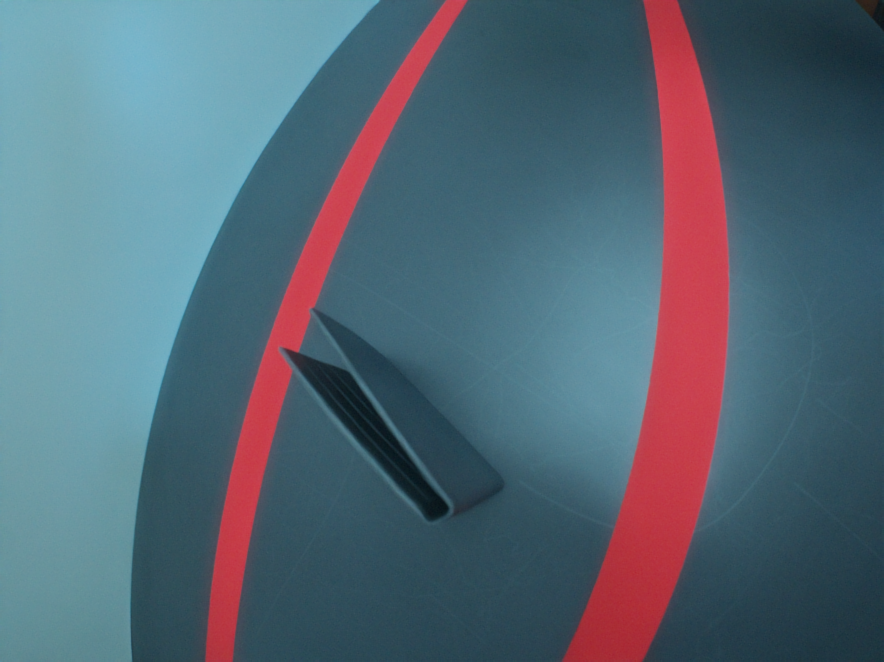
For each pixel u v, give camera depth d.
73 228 0.194
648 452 0.141
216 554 0.211
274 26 0.316
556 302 0.180
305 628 0.168
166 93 0.237
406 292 0.216
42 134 0.141
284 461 0.212
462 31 0.308
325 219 0.269
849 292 0.115
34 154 0.140
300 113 0.368
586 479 0.148
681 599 0.111
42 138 0.142
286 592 0.181
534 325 0.180
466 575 0.151
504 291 0.192
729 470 0.123
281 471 0.210
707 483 0.126
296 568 0.184
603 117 0.205
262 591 0.187
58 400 0.197
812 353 0.119
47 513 0.173
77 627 0.167
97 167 0.200
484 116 0.244
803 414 0.114
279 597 0.181
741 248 0.149
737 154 0.162
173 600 0.216
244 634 0.180
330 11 0.381
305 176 0.306
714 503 0.121
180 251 0.306
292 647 0.166
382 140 0.278
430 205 0.232
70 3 0.106
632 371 0.155
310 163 0.311
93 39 0.145
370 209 0.253
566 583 0.134
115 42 0.165
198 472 0.243
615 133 0.198
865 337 0.106
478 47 0.284
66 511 0.193
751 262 0.144
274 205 0.311
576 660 0.117
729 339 0.140
